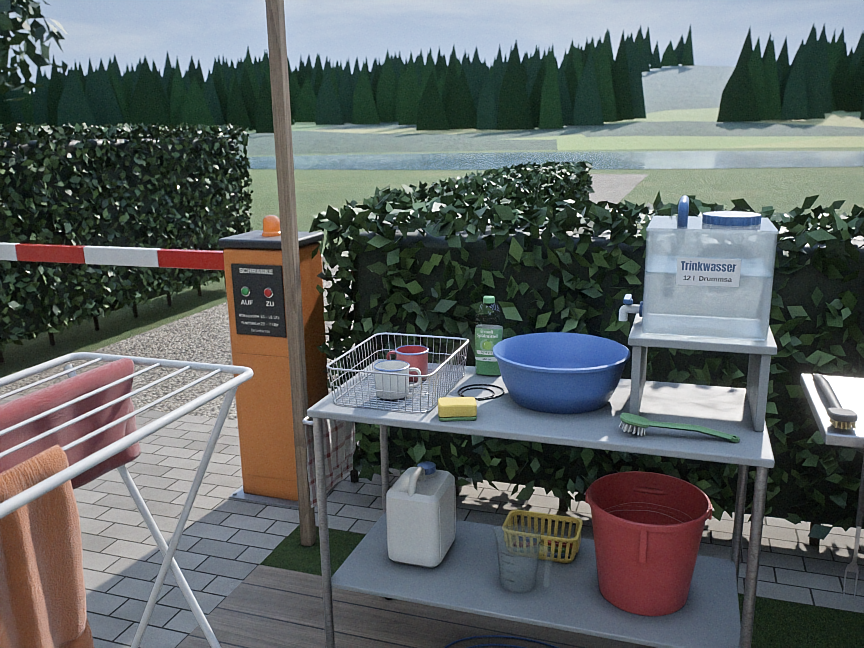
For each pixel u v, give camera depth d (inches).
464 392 78.12
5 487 42.84
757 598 95.95
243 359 119.29
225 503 123.13
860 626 90.25
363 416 72.13
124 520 118.20
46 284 206.18
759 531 63.16
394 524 80.74
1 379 60.53
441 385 80.14
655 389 78.05
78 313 213.74
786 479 99.33
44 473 45.36
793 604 94.62
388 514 81.01
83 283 215.65
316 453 75.16
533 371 69.94
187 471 135.15
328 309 112.41
